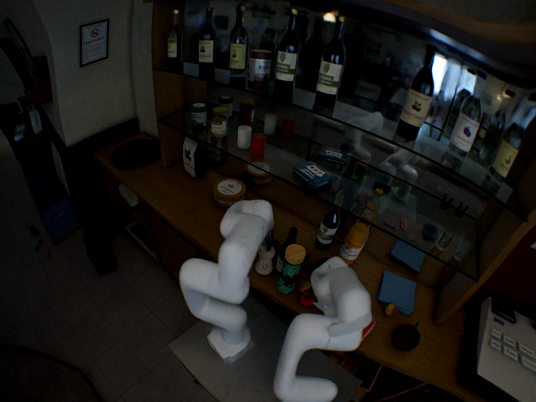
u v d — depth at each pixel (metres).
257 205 0.706
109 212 1.998
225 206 1.269
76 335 1.288
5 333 1.123
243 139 1.077
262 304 0.987
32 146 1.732
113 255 1.945
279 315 1.033
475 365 0.566
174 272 1.653
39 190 1.939
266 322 0.926
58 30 0.920
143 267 1.912
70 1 0.895
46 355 0.785
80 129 1.467
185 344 0.811
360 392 1.085
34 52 1.399
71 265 1.756
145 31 1.316
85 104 1.413
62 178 1.856
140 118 1.830
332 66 0.691
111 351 1.303
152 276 1.862
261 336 0.878
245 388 0.712
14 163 2.783
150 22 1.249
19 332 1.142
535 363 0.544
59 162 1.734
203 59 0.976
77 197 1.934
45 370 0.710
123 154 1.576
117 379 1.146
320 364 0.803
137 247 2.058
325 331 0.495
